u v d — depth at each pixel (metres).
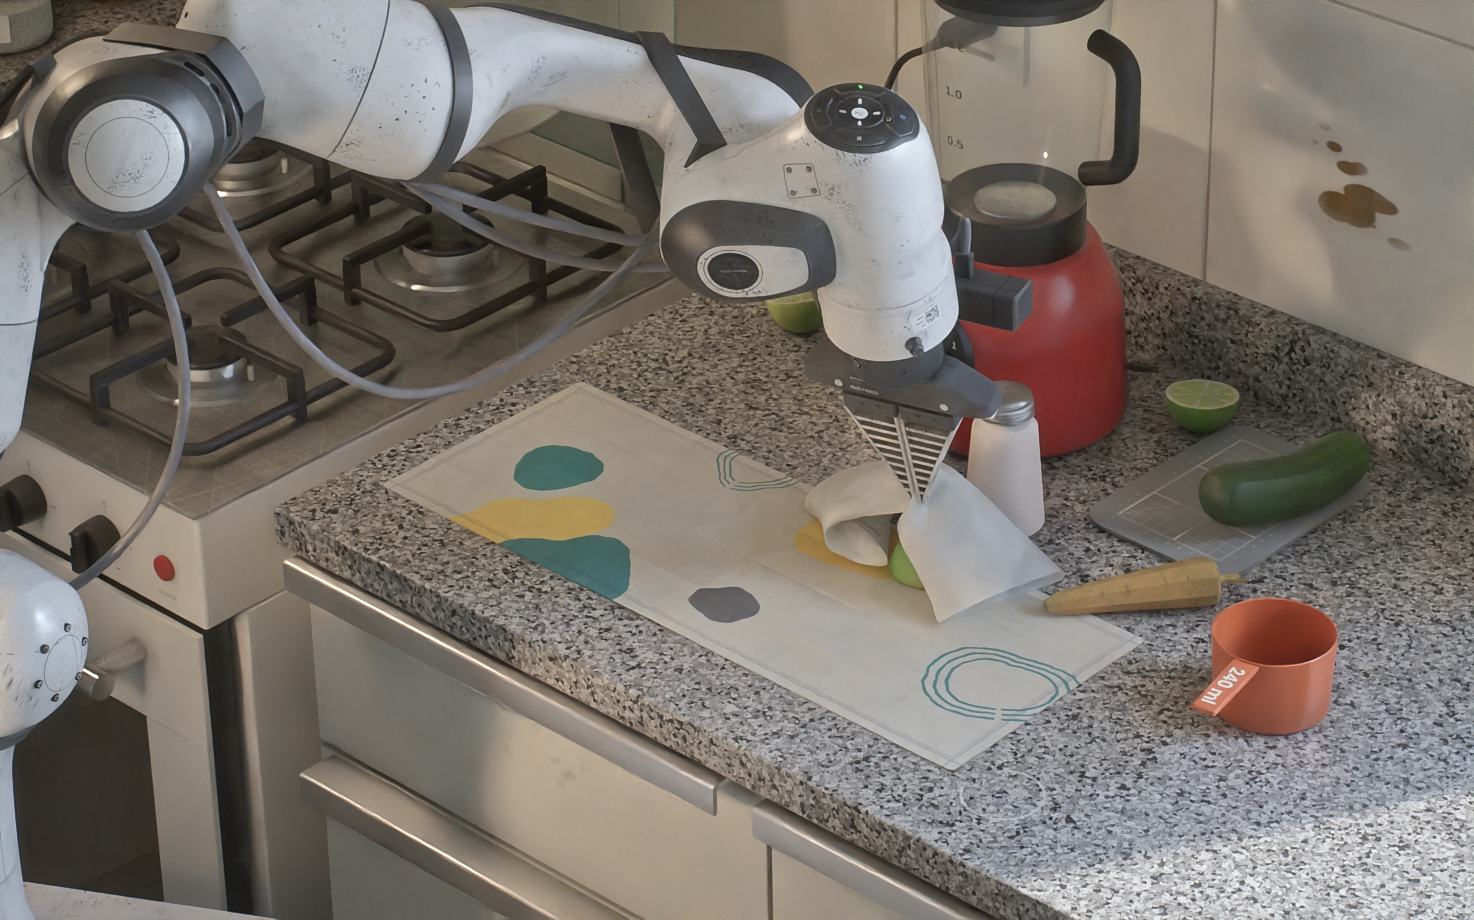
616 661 2.786
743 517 2.946
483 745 2.934
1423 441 3.002
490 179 3.451
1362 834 2.616
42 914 2.852
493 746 2.926
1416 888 2.566
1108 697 2.750
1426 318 2.986
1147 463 3.017
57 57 2.559
